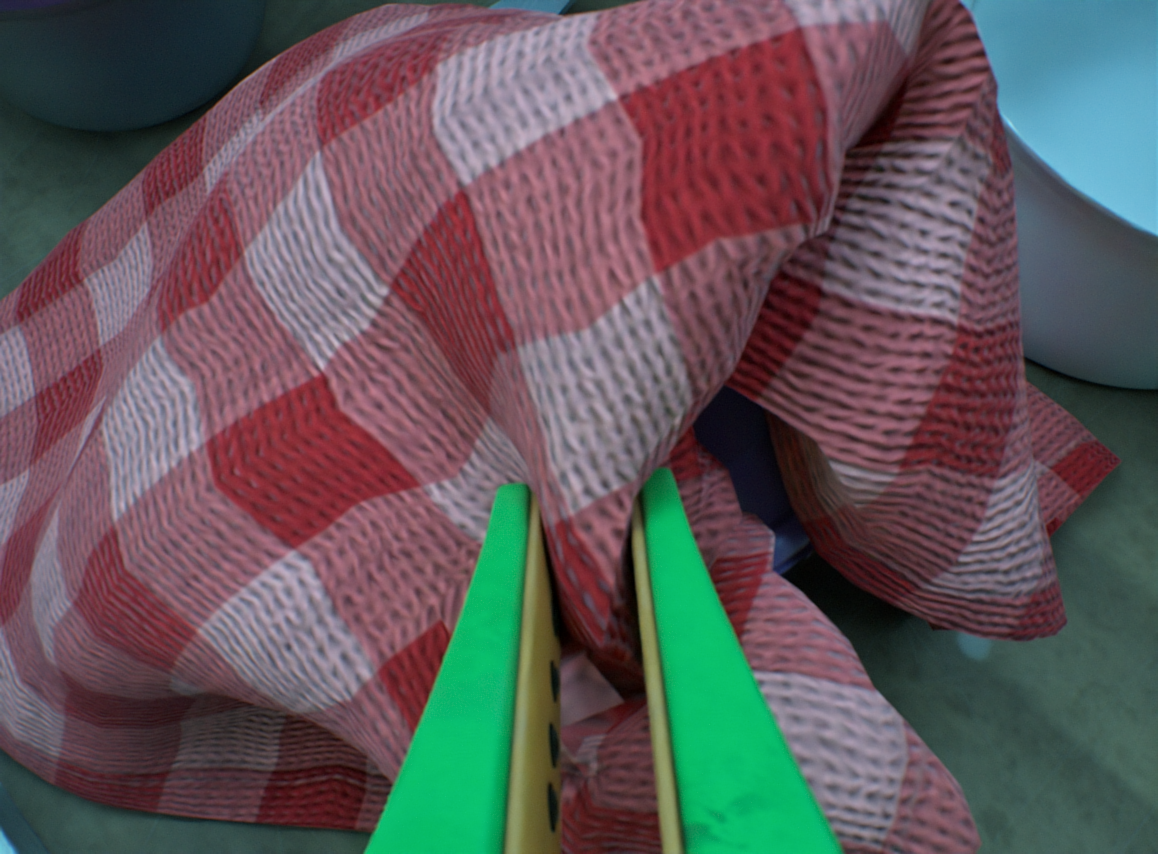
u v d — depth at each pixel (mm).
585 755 106
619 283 86
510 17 136
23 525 159
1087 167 215
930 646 183
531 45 96
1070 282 177
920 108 95
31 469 170
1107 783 174
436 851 63
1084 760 176
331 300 108
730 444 122
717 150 83
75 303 182
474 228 93
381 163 101
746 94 84
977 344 104
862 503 107
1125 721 178
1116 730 178
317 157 106
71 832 168
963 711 178
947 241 98
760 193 83
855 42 85
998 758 176
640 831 100
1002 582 122
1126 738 177
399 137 99
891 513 109
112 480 121
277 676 114
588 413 91
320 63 158
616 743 103
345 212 104
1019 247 179
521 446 102
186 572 114
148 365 120
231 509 112
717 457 121
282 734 164
